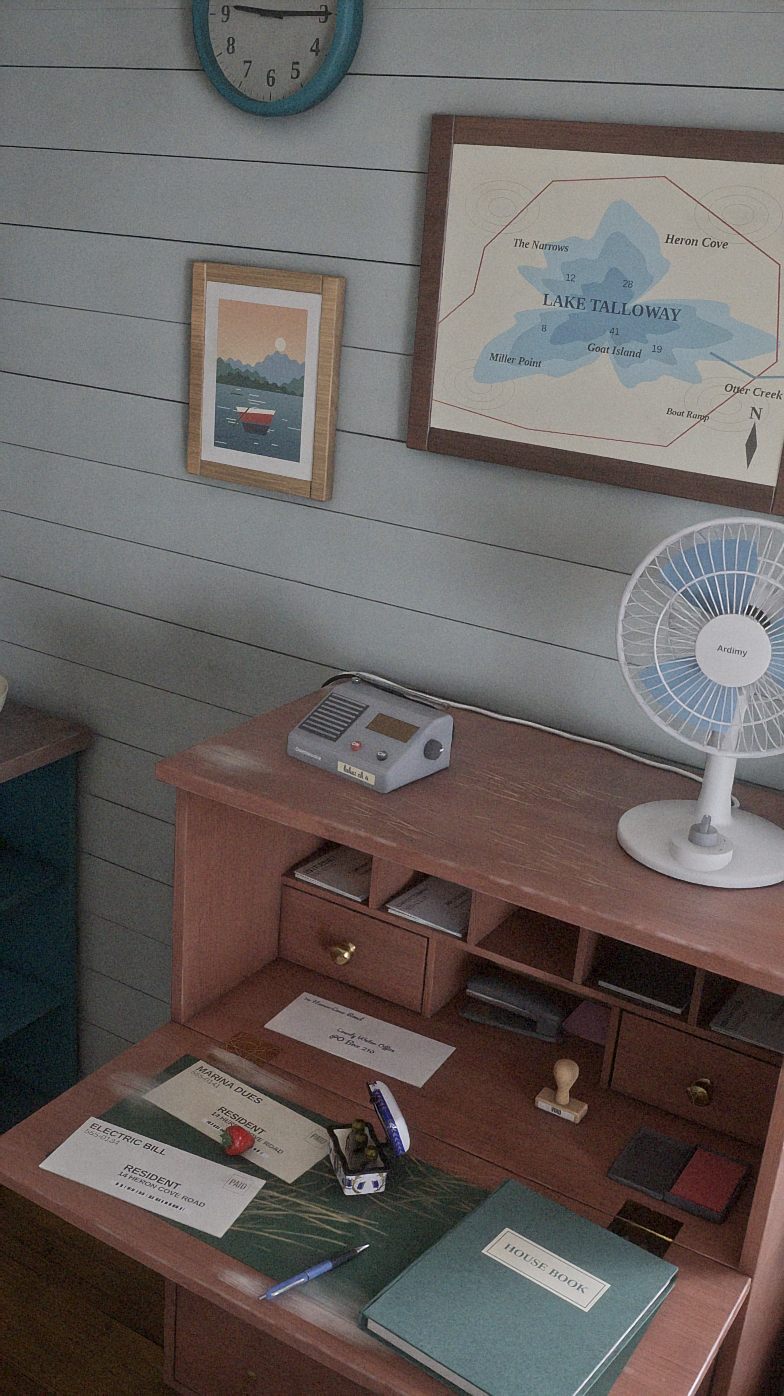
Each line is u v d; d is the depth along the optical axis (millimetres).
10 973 2668
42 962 2631
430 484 1970
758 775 1822
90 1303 2378
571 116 1728
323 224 1953
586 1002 1982
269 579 2164
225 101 1985
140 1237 1488
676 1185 1613
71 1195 1542
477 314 1844
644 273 1711
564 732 1958
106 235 2161
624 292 1731
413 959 1919
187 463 2163
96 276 2192
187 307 2114
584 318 1767
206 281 2058
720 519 1464
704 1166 1649
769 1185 1460
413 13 1802
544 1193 1605
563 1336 1368
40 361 2300
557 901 1475
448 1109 1742
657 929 1426
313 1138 1665
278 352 2024
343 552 2078
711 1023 1713
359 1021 1909
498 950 1852
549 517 1886
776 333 1646
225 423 2108
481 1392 1308
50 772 2482
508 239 1793
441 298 1865
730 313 1669
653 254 1699
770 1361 1832
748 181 1617
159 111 2049
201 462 2147
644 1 1645
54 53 2124
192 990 1880
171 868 2440
